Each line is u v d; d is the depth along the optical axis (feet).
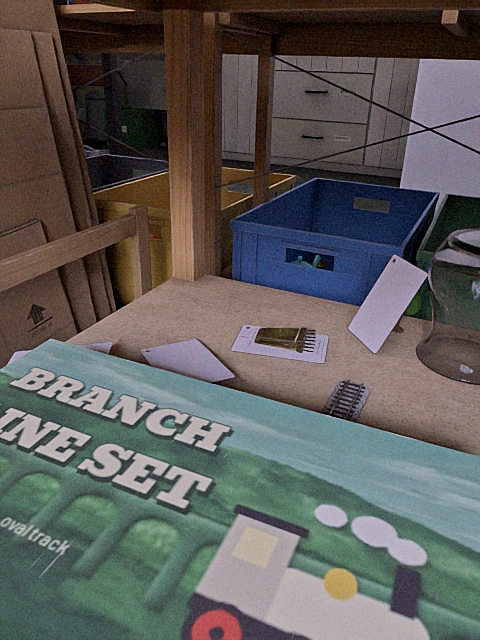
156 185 5.140
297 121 10.667
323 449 1.313
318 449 1.313
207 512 1.116
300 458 1.281
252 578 0.972
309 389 1.989
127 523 1.082
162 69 14.380
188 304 2.670
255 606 0.921
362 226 5.183
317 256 4.450
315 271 3.553
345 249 3.387
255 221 4.026
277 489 1.183
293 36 3.698
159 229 5.368
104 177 6.326
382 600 0.937
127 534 1.057
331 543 1.050
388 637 0.874
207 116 3.244
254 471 1.235
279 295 2.809
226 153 11.755
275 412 1.450
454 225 4.782
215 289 2.861
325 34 3.598
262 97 3.911
